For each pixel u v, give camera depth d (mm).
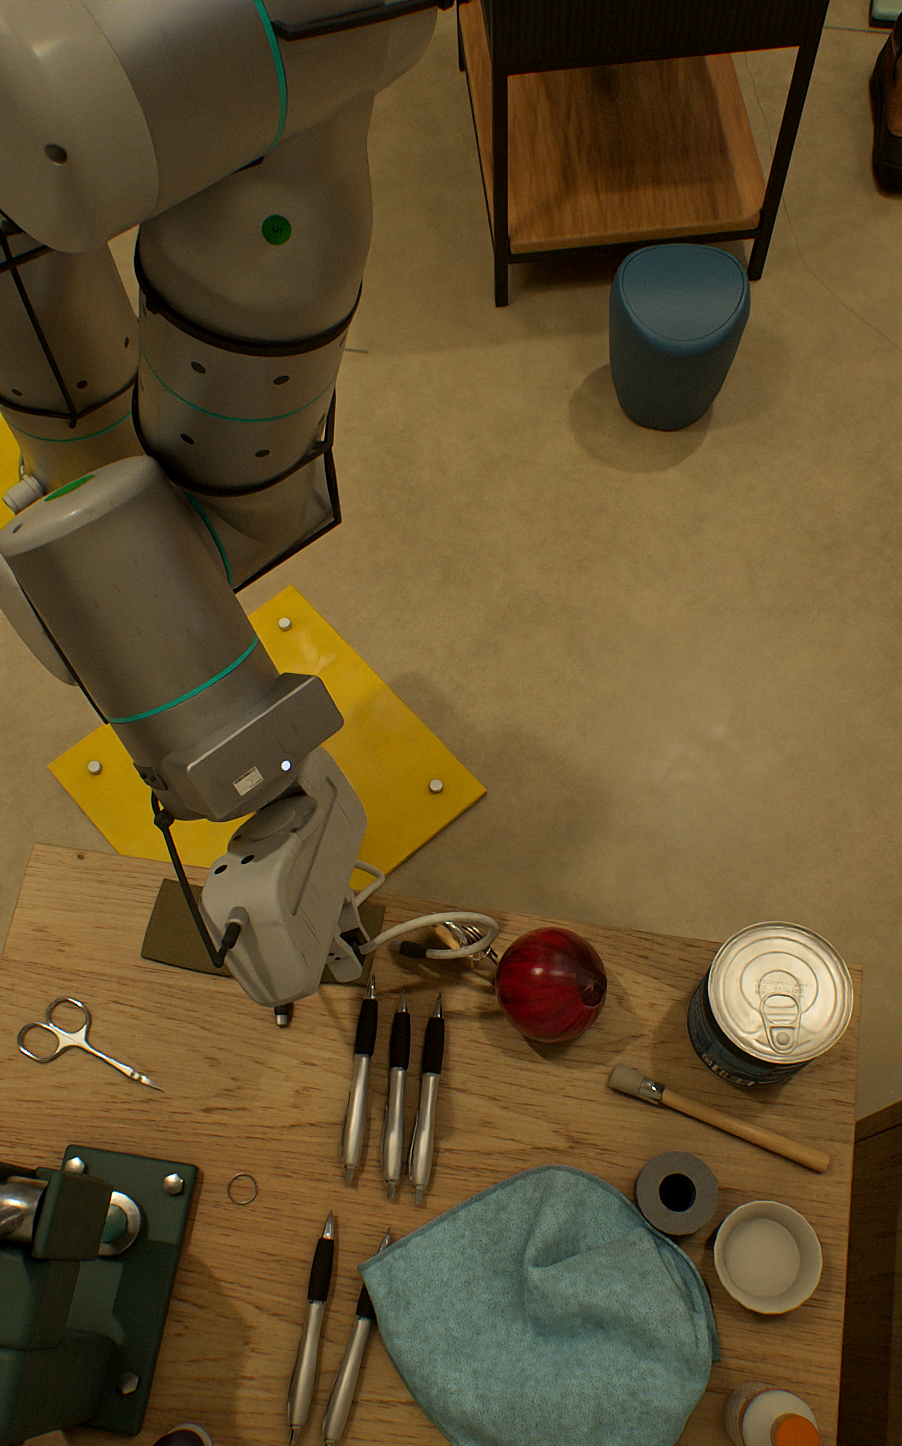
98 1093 925
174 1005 946
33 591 723
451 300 2223
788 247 2246
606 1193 886
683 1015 935
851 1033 927
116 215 484
